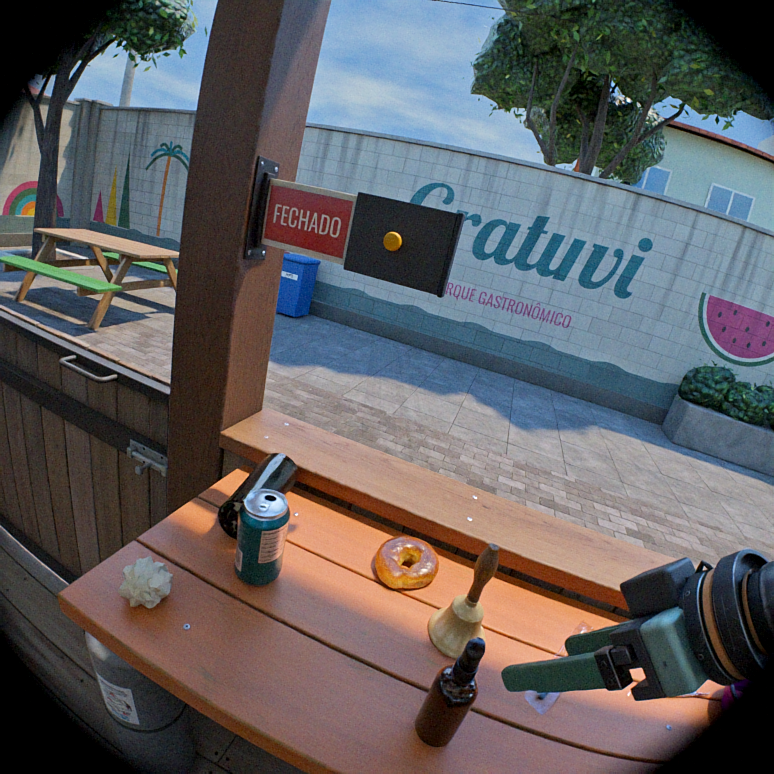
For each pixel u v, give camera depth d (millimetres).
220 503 666
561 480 3123
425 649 502
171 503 891
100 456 1077
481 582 489
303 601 529
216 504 662
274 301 824
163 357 3532
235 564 528
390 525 731
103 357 974
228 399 778
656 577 211
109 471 1079
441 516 695
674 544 2584
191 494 861
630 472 3565
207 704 378
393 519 704
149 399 958
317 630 493
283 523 508
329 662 456
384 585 592
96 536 1192
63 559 1316
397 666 471
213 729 1065
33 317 3643
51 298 4289
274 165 678
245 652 441
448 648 501
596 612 620
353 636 497
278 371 3869
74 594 439
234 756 1008
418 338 5986
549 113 7815
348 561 617
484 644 362
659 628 184
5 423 1231
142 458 945
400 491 737
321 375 4041
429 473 819
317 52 676
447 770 365
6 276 4675
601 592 618
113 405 1004
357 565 613
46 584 1316
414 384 4447
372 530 696
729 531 2900
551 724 430
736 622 157
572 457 3587
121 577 484
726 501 3418
